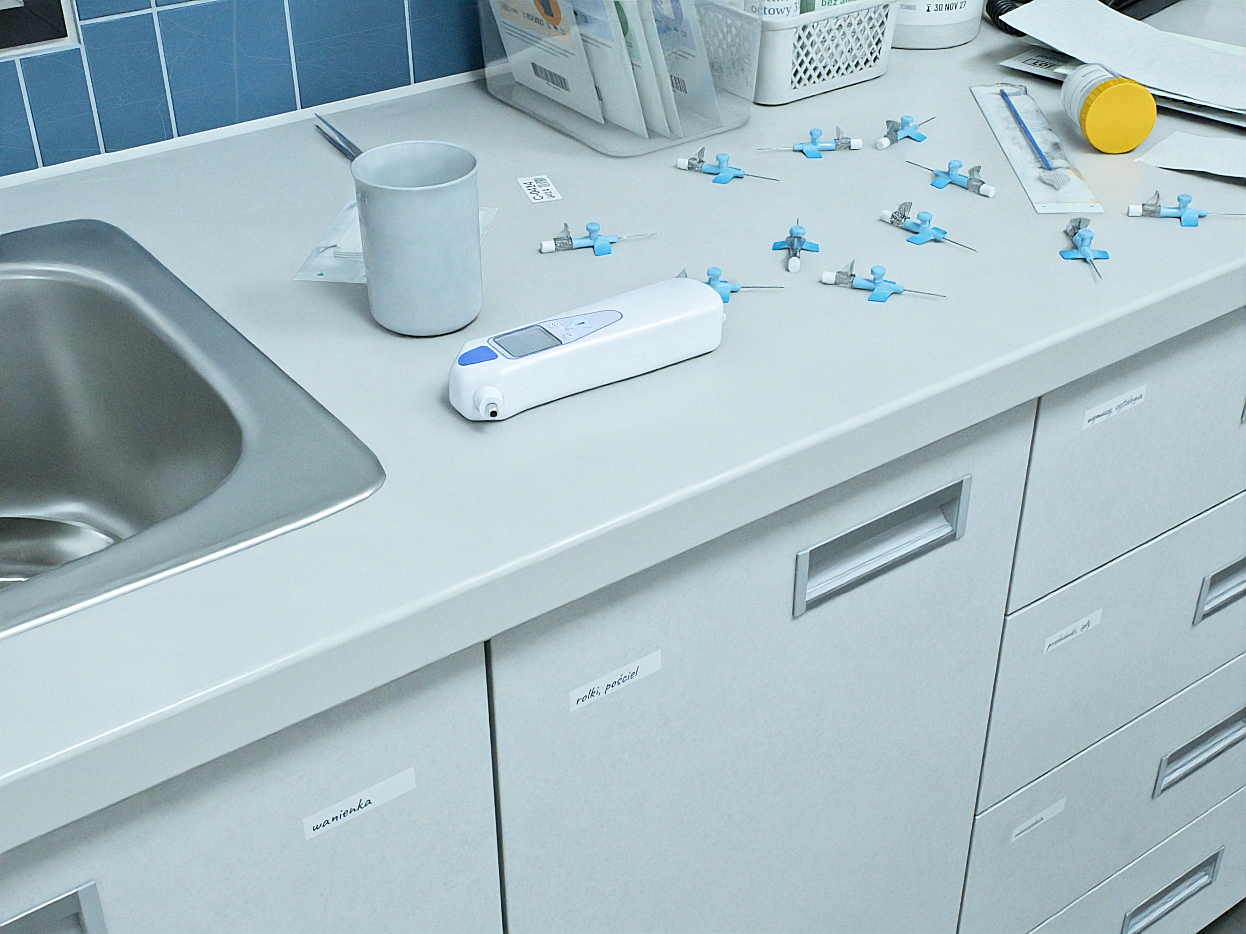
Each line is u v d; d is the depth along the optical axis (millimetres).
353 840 784
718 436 833
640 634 847
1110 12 1337
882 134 1200
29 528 1013
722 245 1034
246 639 692
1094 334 947
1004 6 1405
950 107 1249
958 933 1239
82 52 1114
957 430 906
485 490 790
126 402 1005
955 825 1157
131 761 655
